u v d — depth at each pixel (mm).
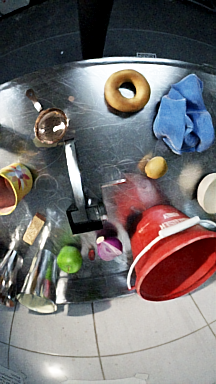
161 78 300
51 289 278
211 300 316
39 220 343
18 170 263
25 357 133
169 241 260
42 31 679
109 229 408
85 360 180
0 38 543
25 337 205
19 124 269
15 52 694
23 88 241
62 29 725
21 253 377
